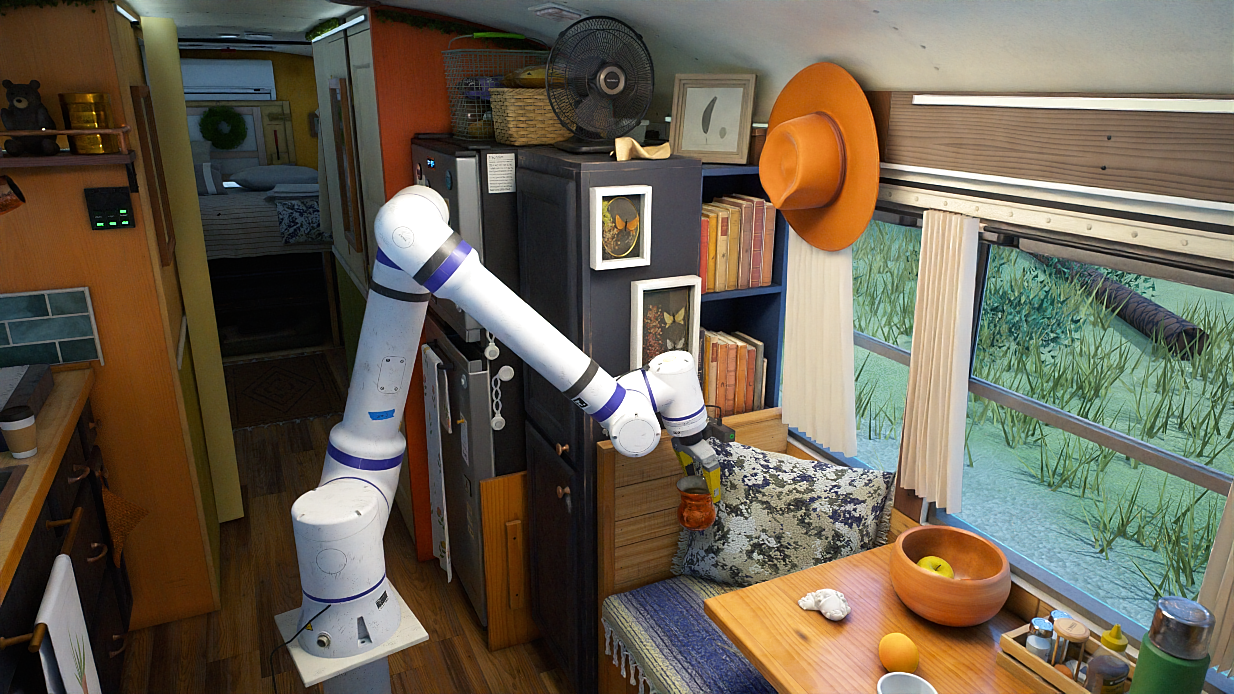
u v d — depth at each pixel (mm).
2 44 2050
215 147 5995
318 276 5217
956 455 1576
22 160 2000
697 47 1980
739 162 1914
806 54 1696
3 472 1702
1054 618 1370
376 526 1539
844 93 1615
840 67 1605
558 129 2192
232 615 2689
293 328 5449
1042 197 1360
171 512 2559
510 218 2171
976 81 1410
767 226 1982
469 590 2629
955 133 1470
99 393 2374
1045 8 1113
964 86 1443
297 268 5145
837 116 1650
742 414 2084
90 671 1631
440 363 2375
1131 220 1232
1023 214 1405
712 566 1985
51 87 2119
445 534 2540
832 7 1391
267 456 3840
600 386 1549
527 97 2125
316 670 1496
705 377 2027
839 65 1661
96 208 2225
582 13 1956
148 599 2606
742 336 2135
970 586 1411
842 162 1646
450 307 2334
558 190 1790
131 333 2365
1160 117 1145
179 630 2614
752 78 1888
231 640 2568
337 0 2343
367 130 2846
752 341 2093
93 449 2357
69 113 2047
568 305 1832
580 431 1923
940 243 1497
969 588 1411
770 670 1382
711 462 1757
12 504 1571
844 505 1808
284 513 3330
